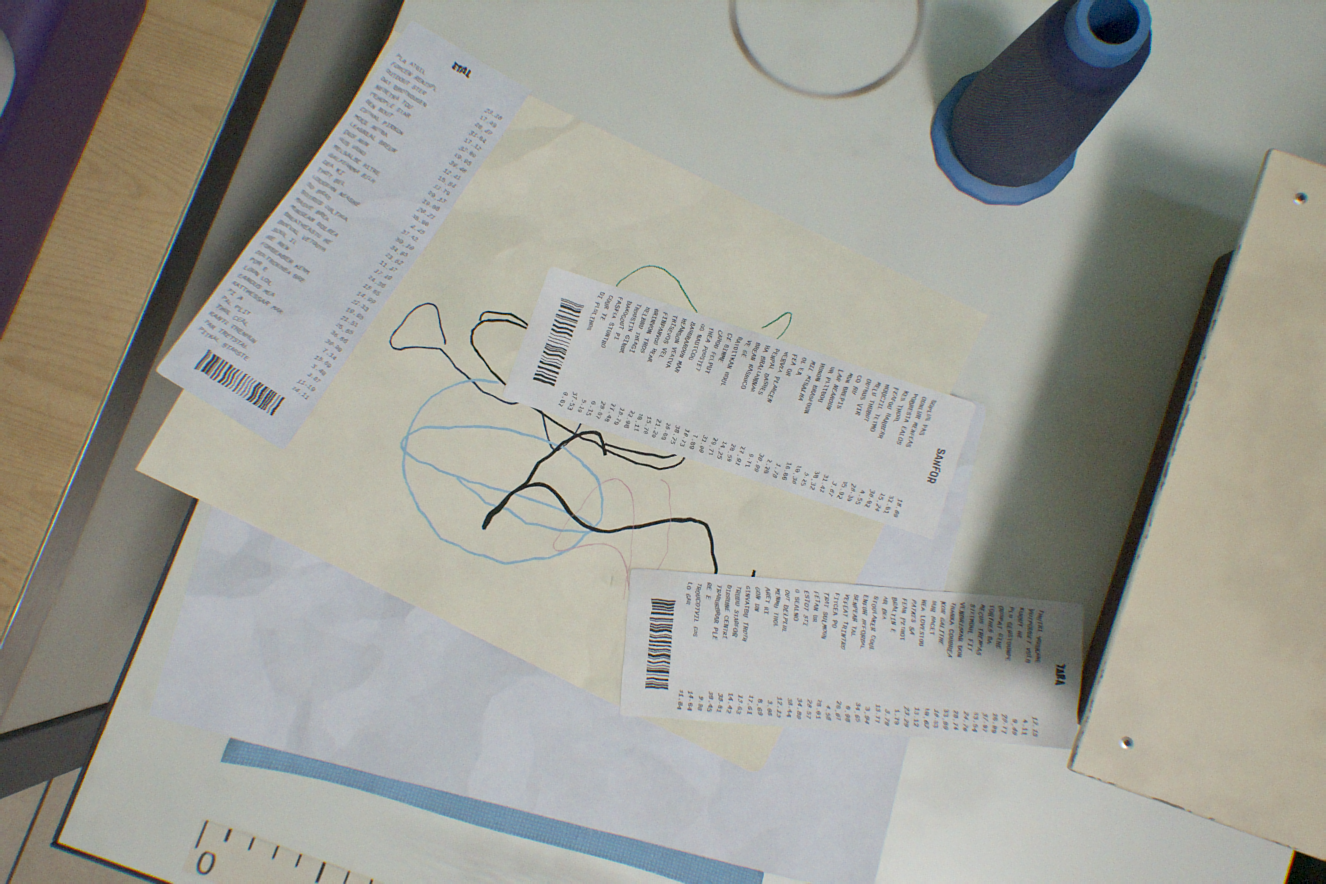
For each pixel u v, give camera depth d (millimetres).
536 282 475
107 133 541
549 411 467
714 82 487
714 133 485
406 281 473
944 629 465
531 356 471
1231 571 381
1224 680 377
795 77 488
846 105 487
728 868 455
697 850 454
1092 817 460
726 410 471
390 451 467
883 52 490
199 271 612
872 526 468
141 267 535
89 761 454
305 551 463
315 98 679
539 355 471
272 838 453
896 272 480
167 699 457
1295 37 494
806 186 483
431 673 459
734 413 471
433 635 460
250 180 632
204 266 615
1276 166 395
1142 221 485
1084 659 466
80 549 594
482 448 467
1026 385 477
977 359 478
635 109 485
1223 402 386
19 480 524
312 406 468
